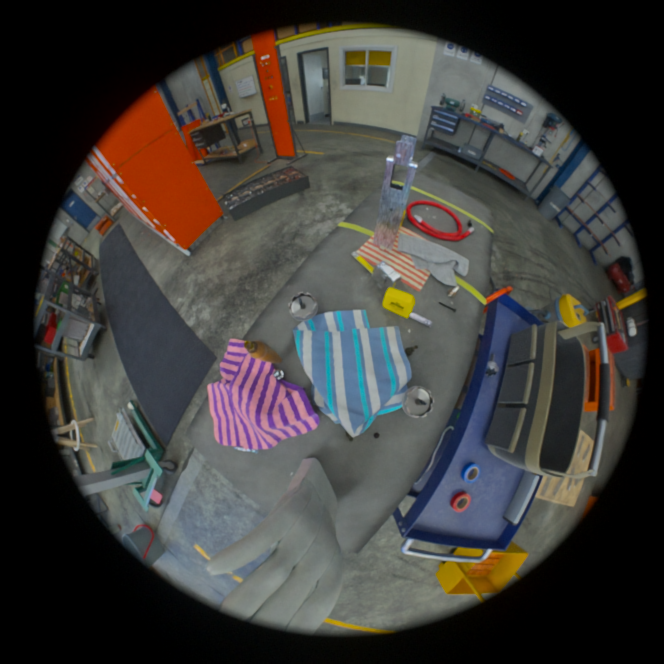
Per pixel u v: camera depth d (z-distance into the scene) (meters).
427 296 0.365
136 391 0.974
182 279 1.343
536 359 0.311
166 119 0.458
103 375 1.006
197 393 1.008
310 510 0.139
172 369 1.050
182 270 1.382
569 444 0.198
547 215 1.775
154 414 0.925
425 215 0.459
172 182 0.871
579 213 1.440
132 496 0.622
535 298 1.231
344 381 0.291
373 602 0.433
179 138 0.656
